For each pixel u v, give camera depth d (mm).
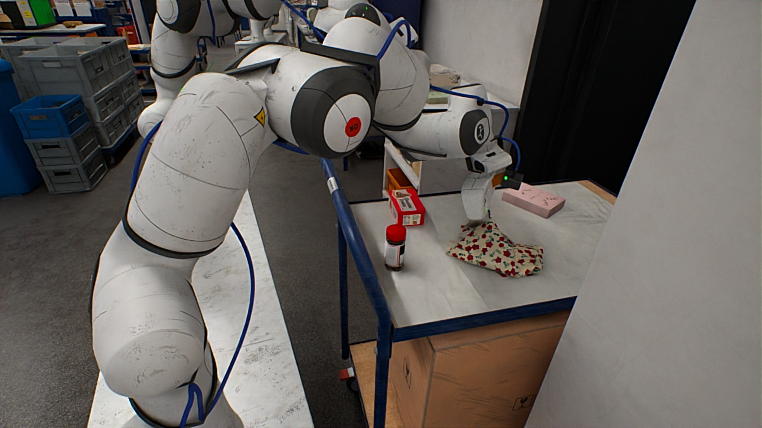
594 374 653
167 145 392
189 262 505
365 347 1458
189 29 916
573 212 1128
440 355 856
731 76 410
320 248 2366
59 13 8797
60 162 2780
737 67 404
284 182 3134
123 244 450
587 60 2347
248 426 688
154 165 399
